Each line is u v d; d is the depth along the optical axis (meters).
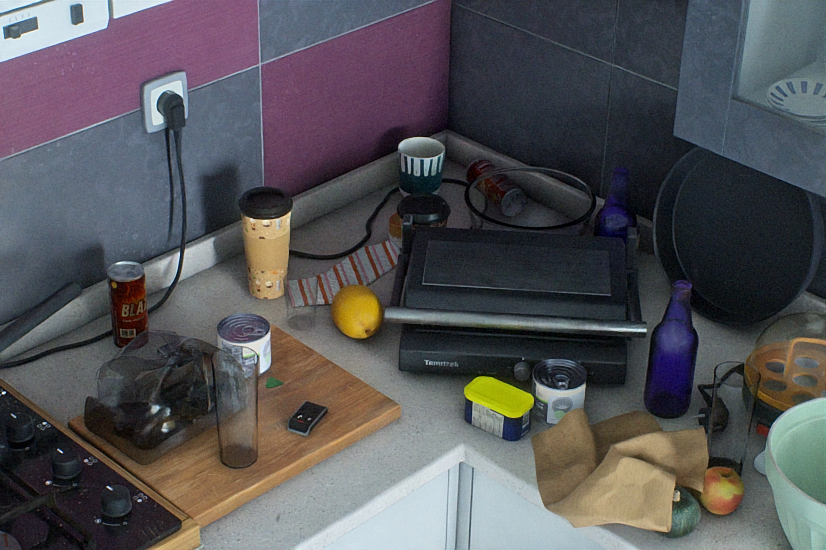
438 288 2.331
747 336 2.461
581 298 2.318
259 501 2.099
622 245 2.451
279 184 2.662
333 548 2.117
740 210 2.483
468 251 2.419
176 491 2.077
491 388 2.241
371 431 2.223
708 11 2.026
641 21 2.525
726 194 2.497
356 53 2.678
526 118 2.778
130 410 2.182
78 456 2.055
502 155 2.838
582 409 2.198
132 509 2.012
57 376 2.323
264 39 2.512
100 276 2.450
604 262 2.402
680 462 2.116
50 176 2.308
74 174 2.339
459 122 2.899
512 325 2.241
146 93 2.367
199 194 2.537
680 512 2.034
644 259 2.647
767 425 2.214
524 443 2.219
